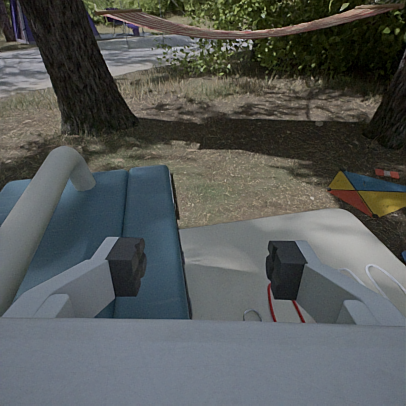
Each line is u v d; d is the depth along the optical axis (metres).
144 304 0.145
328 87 3.805
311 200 1.631
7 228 0.123
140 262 0.099
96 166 2.033
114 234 0.190
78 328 0.050
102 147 2.310
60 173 0.172
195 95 3.601
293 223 0.465
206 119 2.838
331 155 2.110
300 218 0.475
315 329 0.051
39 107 3.270
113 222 0.200
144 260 0.102
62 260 0.171
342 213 0.485
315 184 1.775
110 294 0.089
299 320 0.323
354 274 0.372
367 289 0.071
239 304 0.341
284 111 2.997
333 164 1.985
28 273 0.163
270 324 0.052
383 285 0.361
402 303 0.340
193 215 1.533
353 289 0.071
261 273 0.380
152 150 2.247
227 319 0.325
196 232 0.451
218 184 1.798
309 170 1.918
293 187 1.751
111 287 0.089
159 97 3.558
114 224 0.199
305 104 3.188
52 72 2.196
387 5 1.586
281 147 2.245
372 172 1.888
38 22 1.933
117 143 2.349
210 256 0.407
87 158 2.110
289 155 2.123
